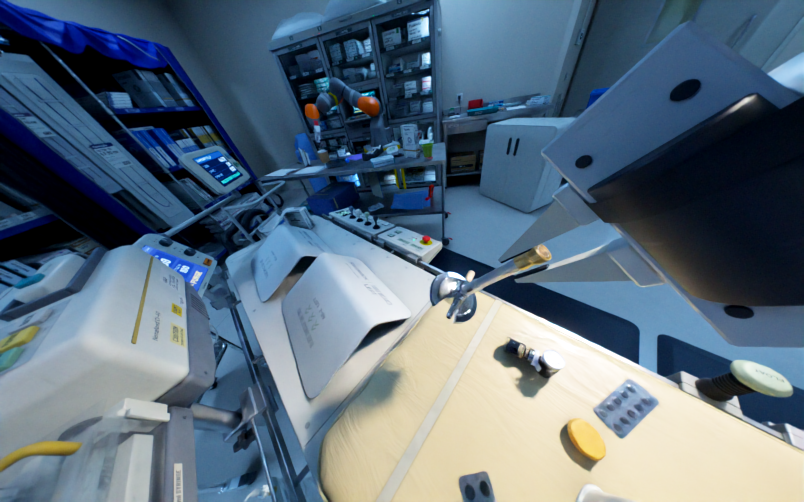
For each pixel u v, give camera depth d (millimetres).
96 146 1422
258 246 938
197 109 2127
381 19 1848
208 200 2163
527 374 313
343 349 403
